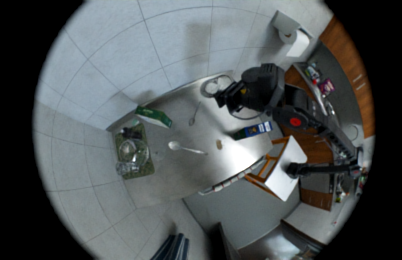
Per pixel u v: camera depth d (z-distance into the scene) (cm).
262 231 87.1
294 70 69.2
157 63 28.5
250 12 17.1
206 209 105.8
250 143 44.6
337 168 11.3
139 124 45.7
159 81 37.1
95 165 25.4
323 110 50.0
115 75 22.0
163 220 48.7
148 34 17.0
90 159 23.6
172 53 27.7
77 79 10.6
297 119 13.1
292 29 15.1
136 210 34.7
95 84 18.3
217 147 44.0
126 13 7.5
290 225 61.9
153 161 41.6
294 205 96.8
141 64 25.2
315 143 69.5
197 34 24.0
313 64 55.3
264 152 43.5
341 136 7.0
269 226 89.2
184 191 38.5
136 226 25.6
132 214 29.9
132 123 44.3
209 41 28.4
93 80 16.5
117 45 14.1
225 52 36.5
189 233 61.1
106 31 8.1
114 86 25.2
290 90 15.6
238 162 42.3
